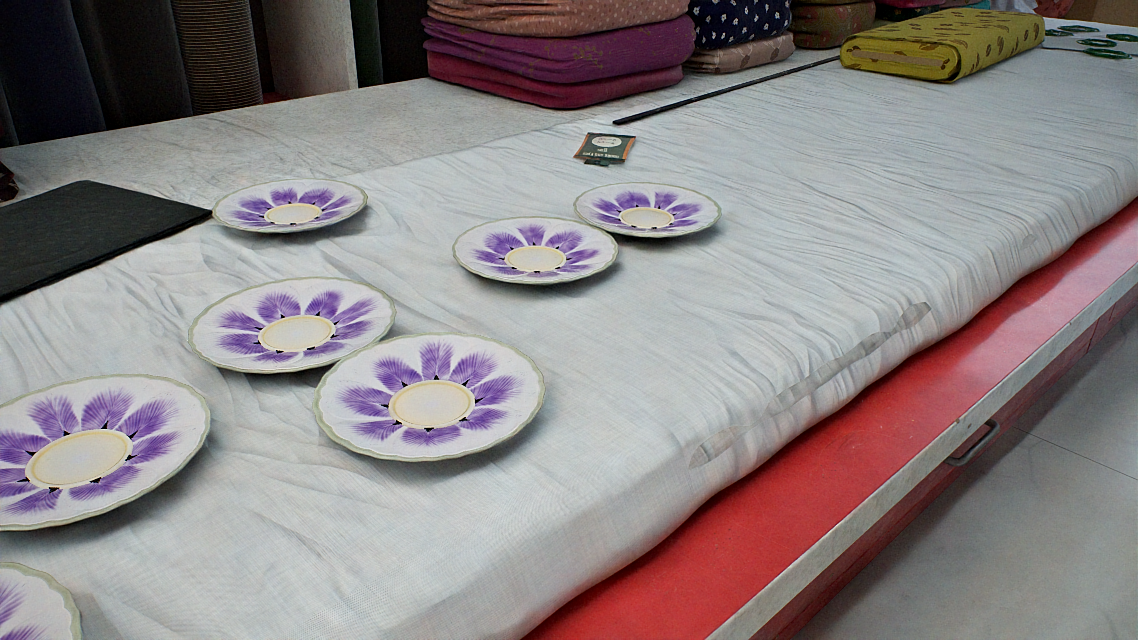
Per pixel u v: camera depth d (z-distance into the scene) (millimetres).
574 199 982
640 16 1360
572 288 777
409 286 779
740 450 608
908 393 752
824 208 964
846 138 1229
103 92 1330
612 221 886
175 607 437
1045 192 1026
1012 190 1032
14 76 1169
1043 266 1000
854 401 739
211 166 1069
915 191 1022
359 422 556
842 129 1270
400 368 620
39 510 476
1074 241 1008
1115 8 3043
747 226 917
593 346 680
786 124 1285
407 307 742
